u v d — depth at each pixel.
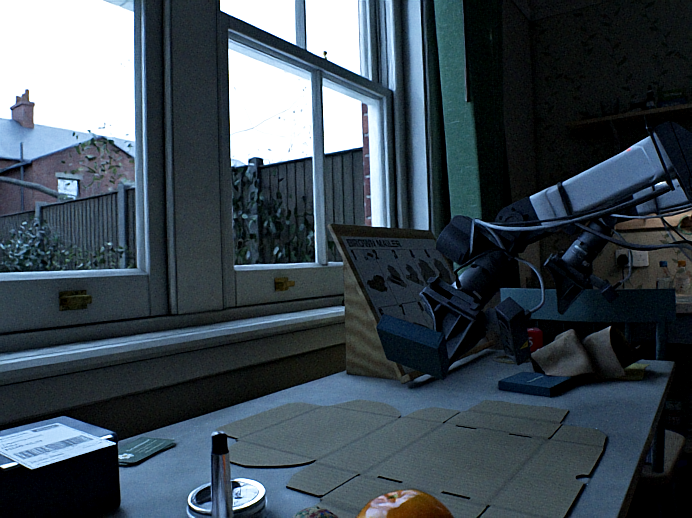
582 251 1.141
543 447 0.632
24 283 0.815
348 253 1.052
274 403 0.891
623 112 2.569
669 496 1.510
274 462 0.616
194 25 1.082
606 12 2.602
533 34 2.819
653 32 2.480
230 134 1.178
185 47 1.063
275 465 0.606
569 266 1.146
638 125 2.531
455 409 0.820
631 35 2.538
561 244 2.755
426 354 0.687
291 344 1.164
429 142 1.765
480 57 1.711
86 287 0.899
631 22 2.536
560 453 0.610
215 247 1.114
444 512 0.341
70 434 0.504
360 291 1.019
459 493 0.517
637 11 2.518
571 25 2.703
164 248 1.030
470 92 1.651
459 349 0.737
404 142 1.794
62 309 0.862
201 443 0.697
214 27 1.126
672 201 1.065
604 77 2.616
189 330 0.987
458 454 0.622
